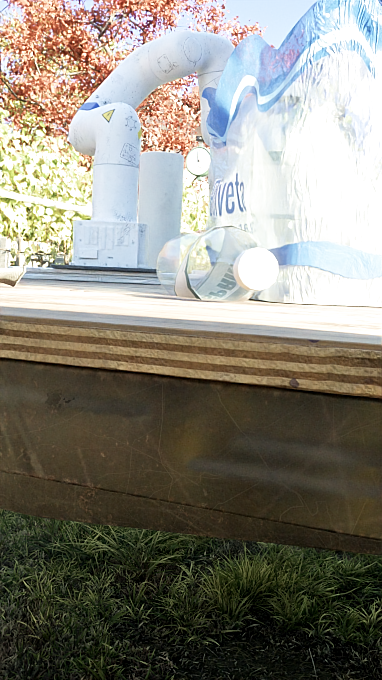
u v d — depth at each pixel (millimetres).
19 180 6431
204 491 255
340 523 236
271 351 238
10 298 422
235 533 606
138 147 1145
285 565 1368
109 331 261
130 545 1377
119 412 266
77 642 1054
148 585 1266
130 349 259
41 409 280
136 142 1137
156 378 259
